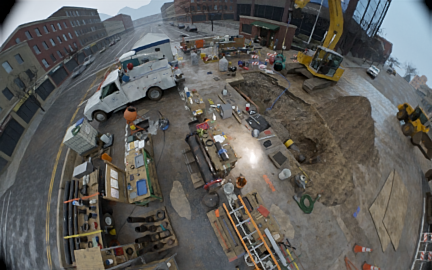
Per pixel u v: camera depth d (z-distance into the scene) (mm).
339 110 5187
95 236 1907
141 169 3084
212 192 3485
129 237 2650
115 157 4199
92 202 2410
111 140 4576
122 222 2878
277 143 4586
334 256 2123
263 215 2509
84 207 2348
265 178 3820
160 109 5741
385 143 4539
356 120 4167
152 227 2836
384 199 2696
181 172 3949
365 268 1407
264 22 11196
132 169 3071
